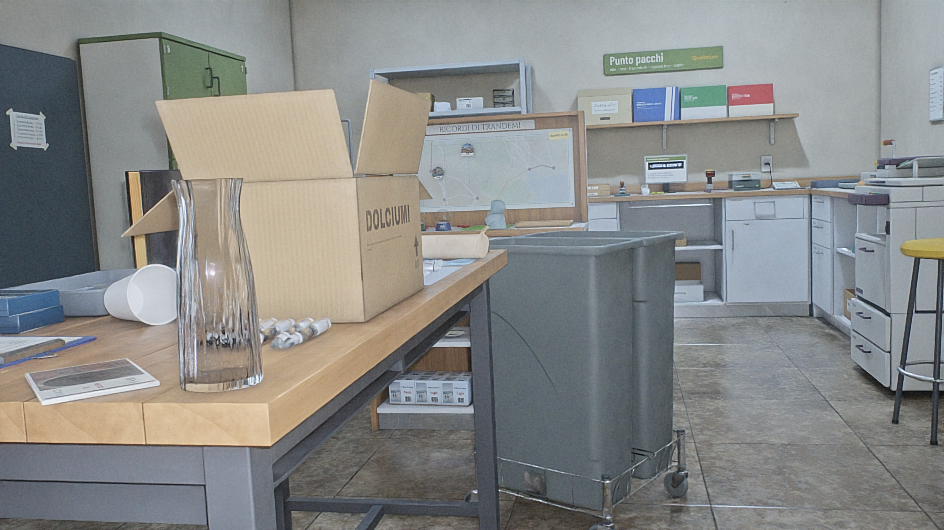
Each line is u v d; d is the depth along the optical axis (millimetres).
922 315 3625
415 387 3541
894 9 5667
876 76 6026
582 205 3579
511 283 2384
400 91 1224
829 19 6042
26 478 844
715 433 3295
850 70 6053
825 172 6159
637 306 2464
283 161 1107
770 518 2478
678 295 5915
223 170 1128
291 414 777
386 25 6639
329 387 876
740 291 5760
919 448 3018
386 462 3131
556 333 2306
